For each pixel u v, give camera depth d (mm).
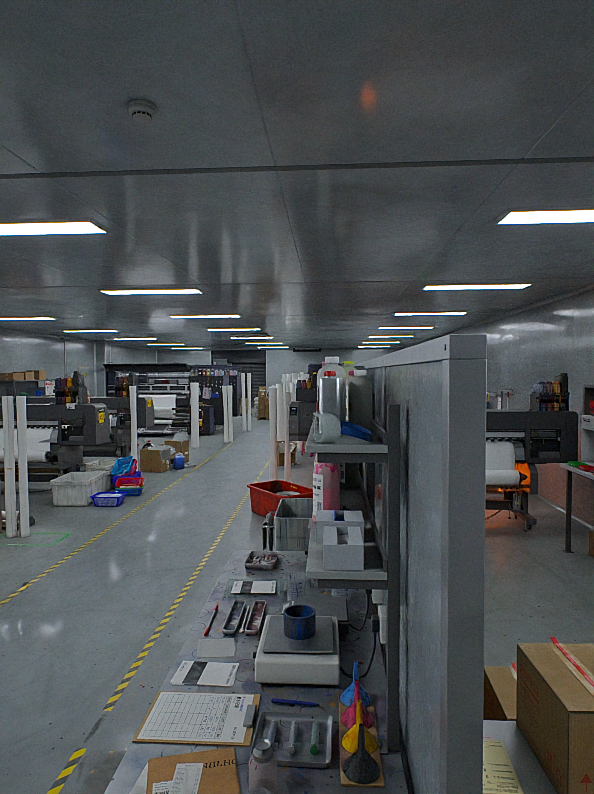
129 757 1365
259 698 1604
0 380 11670
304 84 1930
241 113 2143
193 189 3023
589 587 4652
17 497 8179
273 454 8808
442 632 923
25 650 3640
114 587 4707
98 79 1890
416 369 1226
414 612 1264
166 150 2494
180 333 13790
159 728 1469
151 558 5442
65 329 12377
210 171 2751
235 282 6116
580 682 1448
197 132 2309
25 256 4713
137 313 9190
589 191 3092
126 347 19488
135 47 1706
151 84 1925
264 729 1465
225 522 6744
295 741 1417
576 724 1328
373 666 1783
